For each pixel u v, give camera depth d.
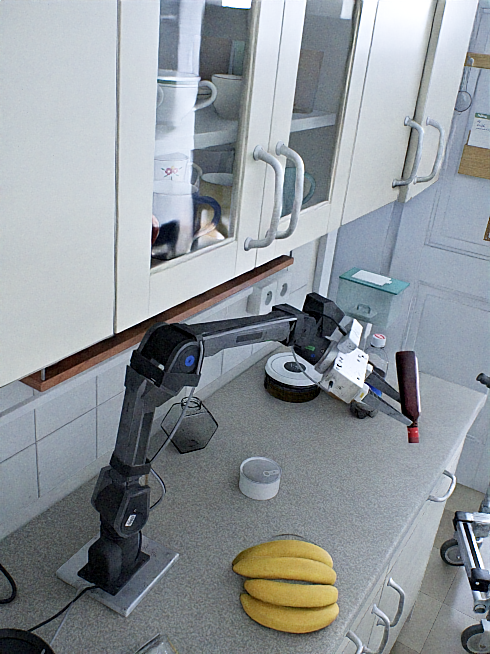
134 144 0.657
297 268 1.910
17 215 0.560
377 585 1.345
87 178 0.617
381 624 1.512
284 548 1.097
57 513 1.236
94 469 1.341
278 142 0.903
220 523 1.256
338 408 1.673
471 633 2.057
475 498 2.818
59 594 1.071
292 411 1.638
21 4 0.500
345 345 1.192
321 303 1.212
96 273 0.670
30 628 1.008
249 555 1.112
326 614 1.051
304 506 1.323
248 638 1.031
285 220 1.010
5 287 0.574
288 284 1.794
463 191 2.454
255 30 0.782
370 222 2.716
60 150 0.578
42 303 0.618
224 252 0.875
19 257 0.577
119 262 0.695
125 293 0.721
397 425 1.628
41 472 1.213
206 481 1.363
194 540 1.209
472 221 2.474
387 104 1.208
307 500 1.341
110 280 0.692
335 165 1.103
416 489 1.408
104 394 1.303
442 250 2.563
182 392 1.566
